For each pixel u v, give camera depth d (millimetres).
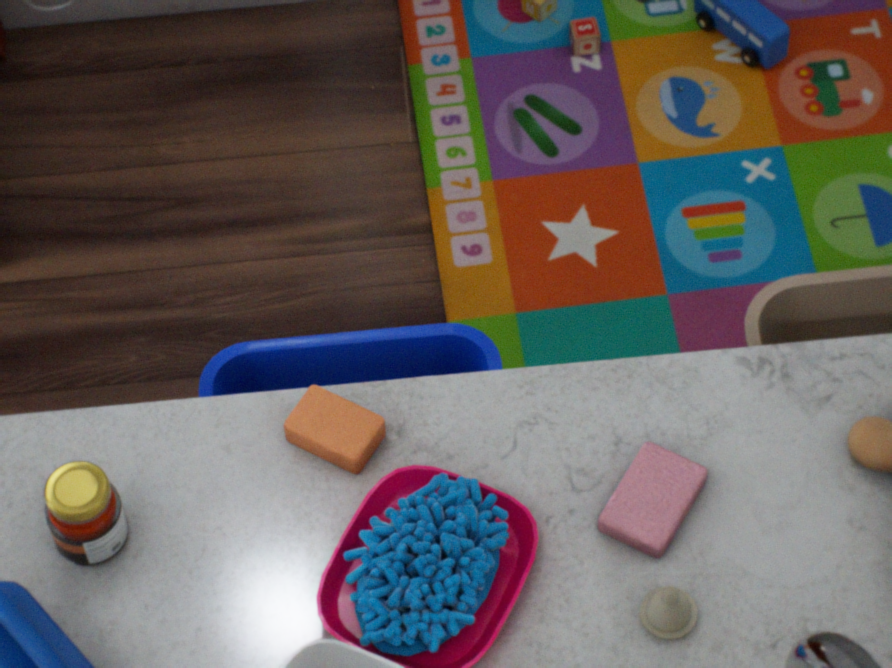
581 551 1844
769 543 1841
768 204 3183
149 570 1852
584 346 3058
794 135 3252
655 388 1932
